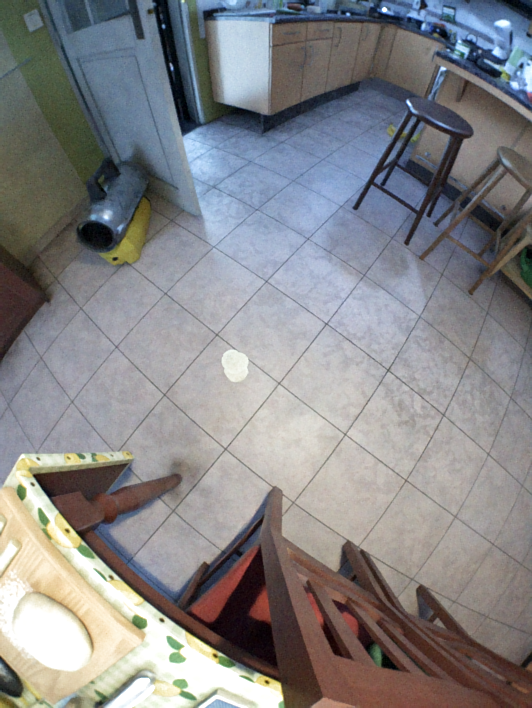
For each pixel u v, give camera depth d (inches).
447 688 4.51
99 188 35.97
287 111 61.68
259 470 39.05
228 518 36.87
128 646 7.80
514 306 48.03
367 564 30.81
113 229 38.01
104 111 35.80
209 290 47.43
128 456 25.98
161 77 23.45
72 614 7.76
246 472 38.94
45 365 43.15
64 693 5.48
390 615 17.03
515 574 31.23
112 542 34.81
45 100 27.50
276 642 7.09
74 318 45.92
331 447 40.08
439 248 51.49
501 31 16.93
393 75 66.25
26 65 18.26
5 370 42.66
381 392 42.52
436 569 33.52
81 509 14.47
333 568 34.50
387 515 36.86
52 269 49.47
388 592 22.96
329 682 4.19
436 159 50.72
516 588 30.05
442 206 55.76
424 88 63.27
